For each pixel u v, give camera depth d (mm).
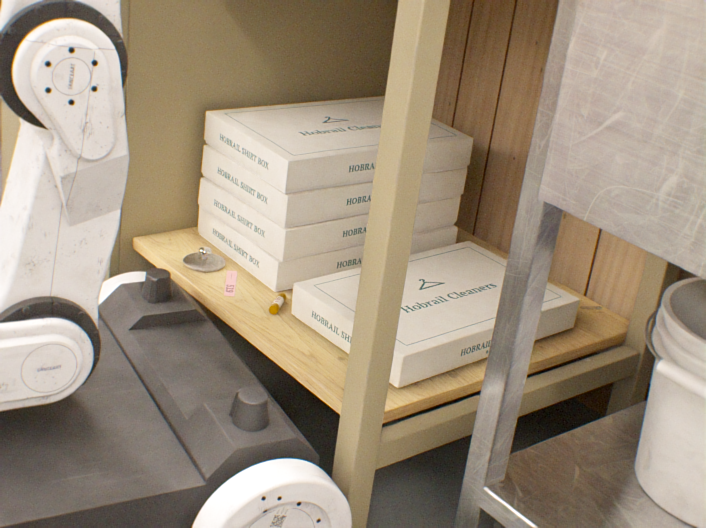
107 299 1636
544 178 1129
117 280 1689
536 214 1168
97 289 1313
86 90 1153
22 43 1116
